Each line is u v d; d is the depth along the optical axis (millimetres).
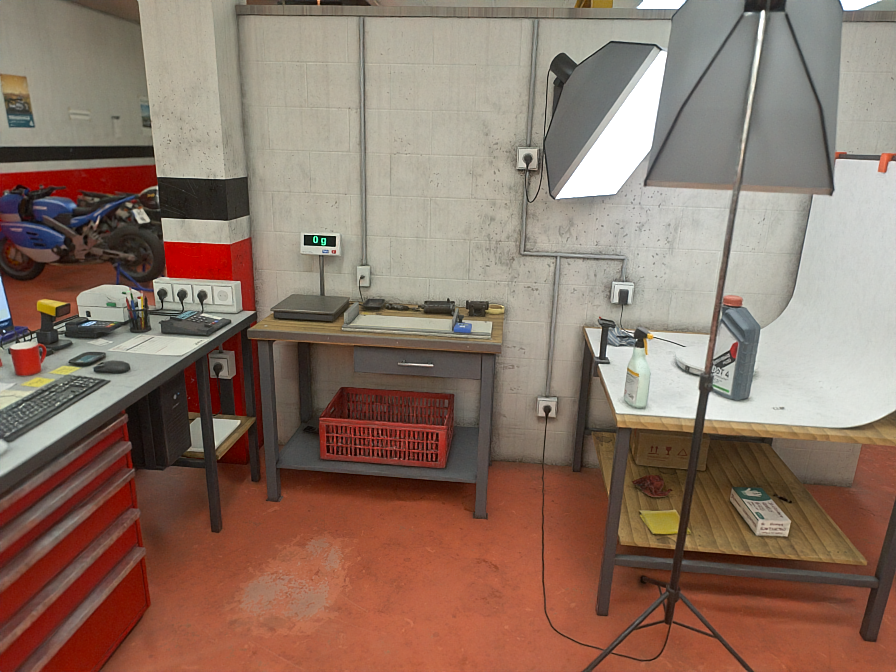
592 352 2773
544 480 3253
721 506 2569
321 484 3155
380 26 2864
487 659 2115
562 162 2526
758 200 2912
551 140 2597
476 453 3093
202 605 2321
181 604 2323
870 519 2990
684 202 2948
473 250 3117
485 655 2132
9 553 1578
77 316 2756
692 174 1836
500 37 2826
